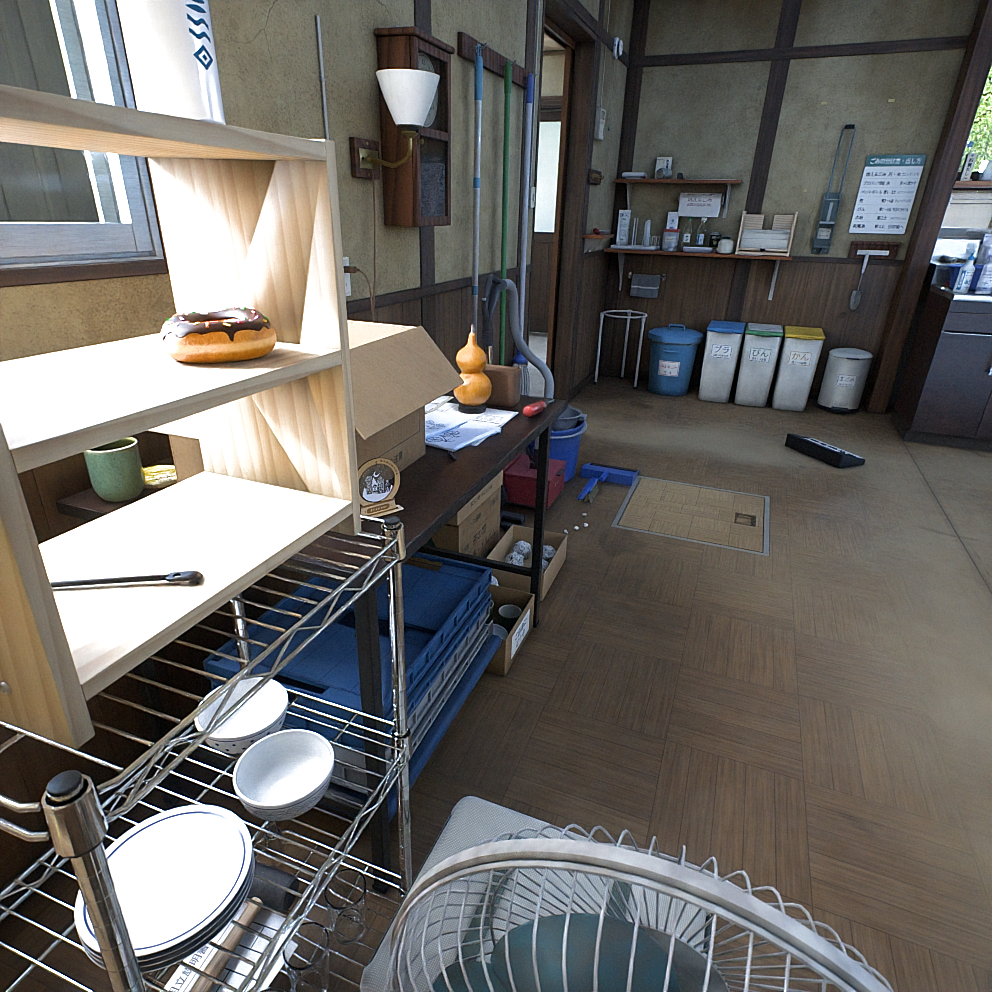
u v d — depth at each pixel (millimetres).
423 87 1639
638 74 4367
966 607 2244
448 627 1413
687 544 2602
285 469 783
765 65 4112
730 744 1631
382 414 1011
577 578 2337
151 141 472
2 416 449
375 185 1878
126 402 489
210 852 737
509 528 2454
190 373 575
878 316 4393
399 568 830
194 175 674
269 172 642
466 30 2226
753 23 4058
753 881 1303
